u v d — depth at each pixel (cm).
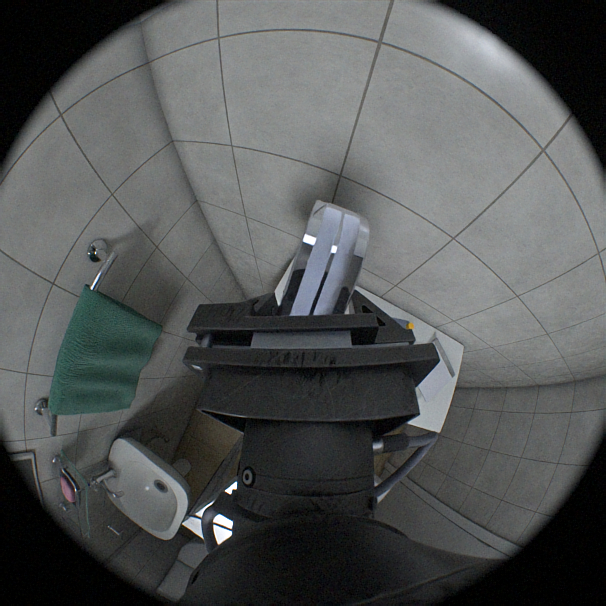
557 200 7.1
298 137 21.4
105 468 31.0
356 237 10.5
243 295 121.7
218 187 38.1
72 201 14.1
